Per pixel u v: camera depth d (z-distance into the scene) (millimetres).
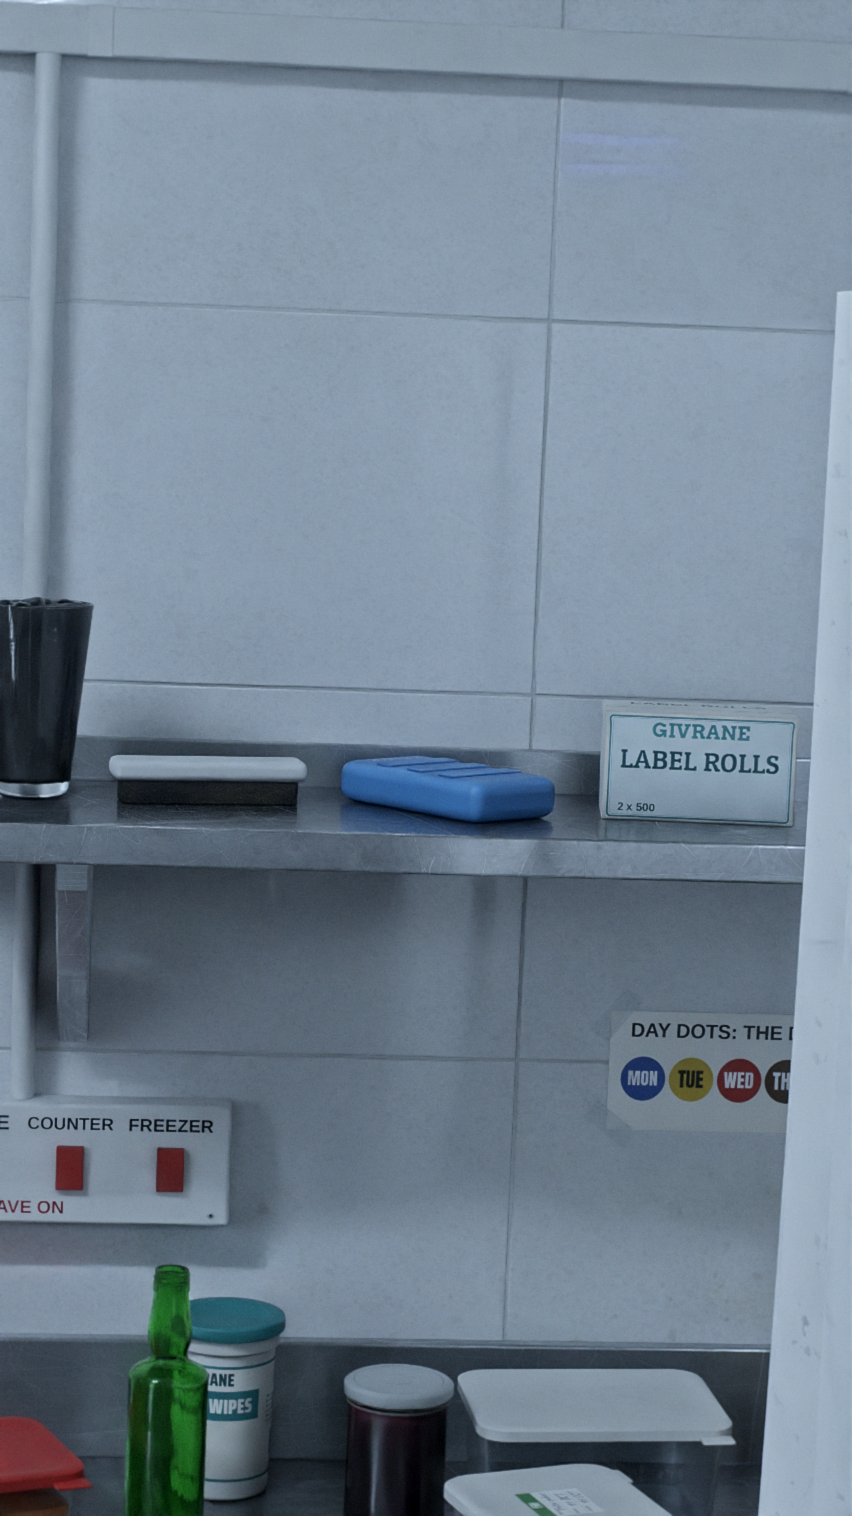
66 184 2563
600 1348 2698
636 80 2566
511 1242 2700
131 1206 2634
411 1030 2671
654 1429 2512
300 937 2654
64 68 2552
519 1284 2705
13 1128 2618
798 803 2645
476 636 2634
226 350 2589
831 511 1675
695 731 2498
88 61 2553
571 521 2629
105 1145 2626
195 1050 2659
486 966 2669
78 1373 2664
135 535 2602
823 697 1678
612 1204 2703
